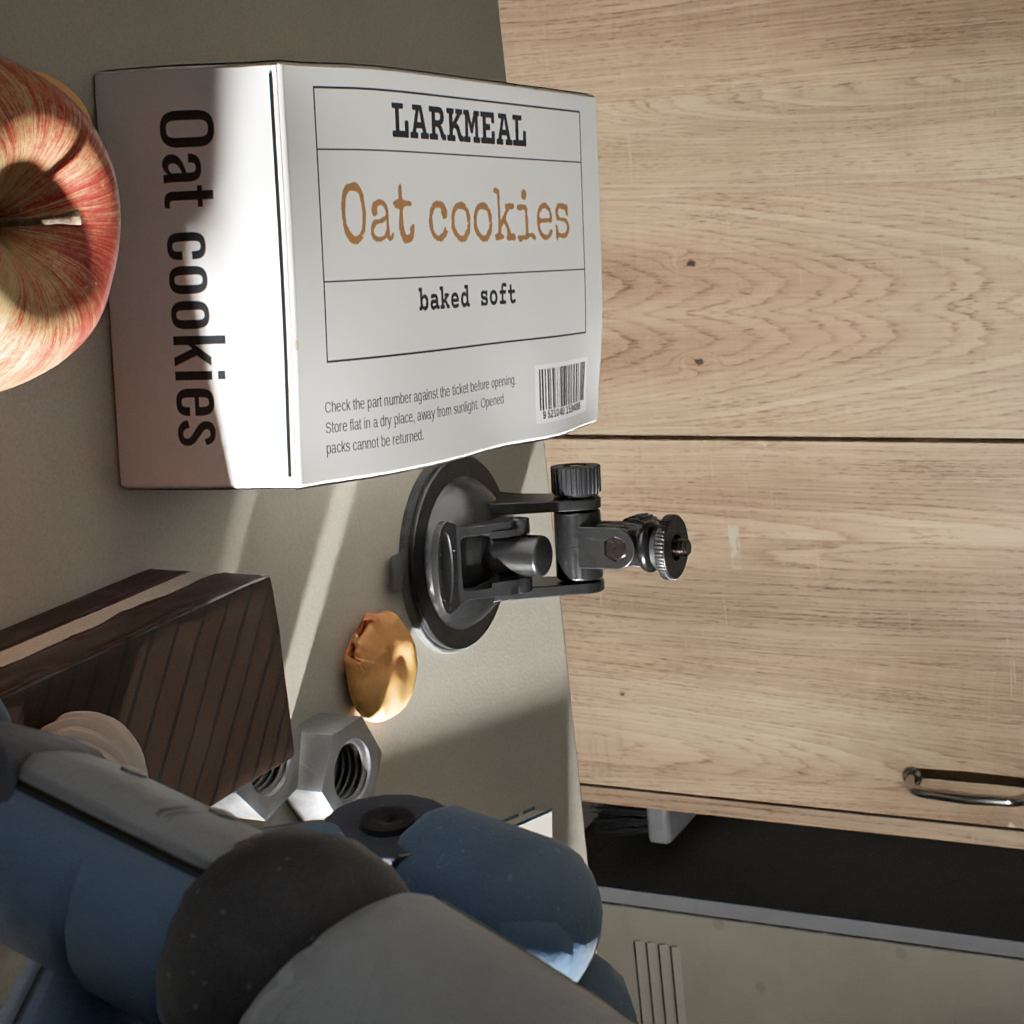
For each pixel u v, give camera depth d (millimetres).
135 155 496
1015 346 1743
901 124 1738
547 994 118
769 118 1794
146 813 133
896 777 1913
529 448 721
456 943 121
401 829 165
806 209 1801
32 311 389
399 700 623
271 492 575
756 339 1859
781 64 1775
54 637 463
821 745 1942
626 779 2062
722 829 2428
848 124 1761
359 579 619
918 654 1867
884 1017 2171
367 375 510
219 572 553
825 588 1895
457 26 667
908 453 1818
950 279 1755
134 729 457
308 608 593
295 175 479
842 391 1832
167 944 127
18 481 479
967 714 1860
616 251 1903
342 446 501
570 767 758
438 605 636
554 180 603
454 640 664
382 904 124
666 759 2032
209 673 482
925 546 1834
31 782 137
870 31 1729
